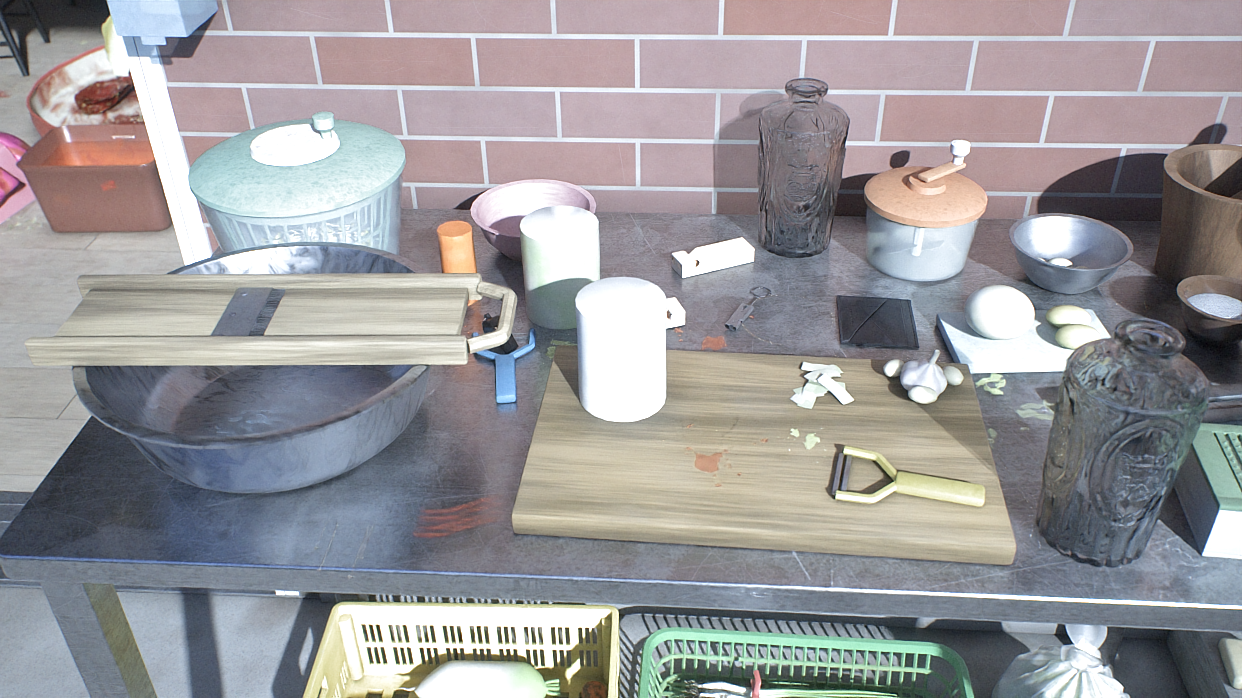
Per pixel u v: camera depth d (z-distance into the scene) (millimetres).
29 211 3180
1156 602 884
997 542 907
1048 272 1231
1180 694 1749
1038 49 1308
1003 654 1818
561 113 1396
